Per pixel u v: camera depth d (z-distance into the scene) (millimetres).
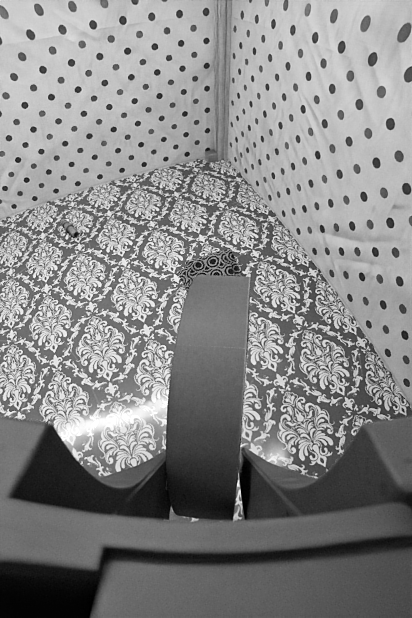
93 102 632
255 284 620
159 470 95
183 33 572
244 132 722
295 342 548
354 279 535
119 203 772
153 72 626
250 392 500
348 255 530
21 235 724
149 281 629
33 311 594
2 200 722
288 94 506
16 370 521
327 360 526
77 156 726
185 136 801
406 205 367
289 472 84
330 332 557
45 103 585
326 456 435
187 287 607
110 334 563
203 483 101
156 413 483
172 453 101
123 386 508
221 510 107
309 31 388
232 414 99
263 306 591
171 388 104
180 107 726
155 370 524
